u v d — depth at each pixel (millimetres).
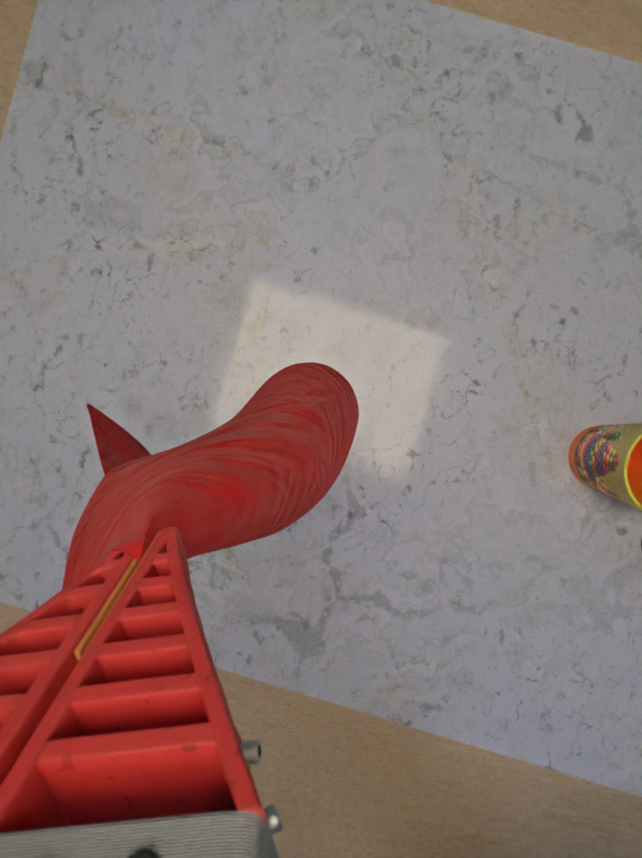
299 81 565
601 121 560
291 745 593
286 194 570
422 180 566
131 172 572
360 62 563
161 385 579
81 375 581
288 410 322
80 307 578
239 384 577
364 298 572
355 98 565
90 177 573
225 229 572
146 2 566
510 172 564
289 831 596
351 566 582
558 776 588
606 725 582
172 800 83
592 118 560
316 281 572
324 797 594
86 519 218
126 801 83
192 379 578
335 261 571
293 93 566
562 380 570
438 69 562
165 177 572
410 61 562
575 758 584
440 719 585
